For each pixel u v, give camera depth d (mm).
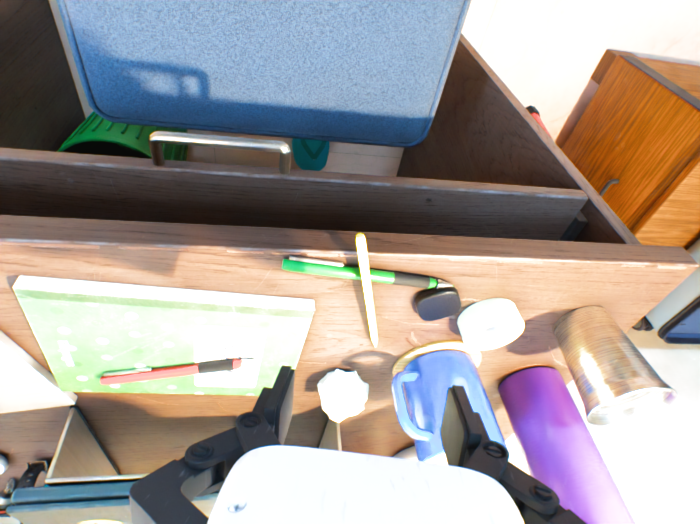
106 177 360
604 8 913
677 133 794
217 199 389
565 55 980
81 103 944
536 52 968
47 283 288
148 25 437
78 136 760
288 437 548
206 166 372
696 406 950
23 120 726
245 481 133
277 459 144
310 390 458
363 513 122
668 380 990
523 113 593
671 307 924
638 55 999
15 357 339
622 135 919
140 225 292
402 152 1127
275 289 327
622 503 380
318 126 551
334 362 419
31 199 368
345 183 391
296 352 376
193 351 357
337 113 538
